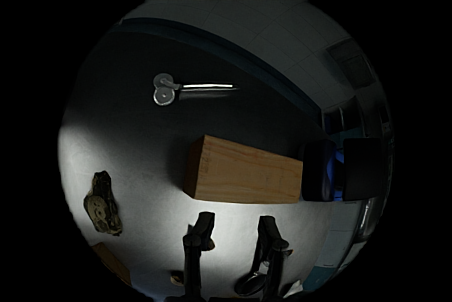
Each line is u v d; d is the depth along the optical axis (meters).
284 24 1.007
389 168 0.788
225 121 0.323
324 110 2.088
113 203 0.186
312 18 0.729
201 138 0.212
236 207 0.300
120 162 0.215
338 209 1.317
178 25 1.252
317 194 0.312
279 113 0.406
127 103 0.234
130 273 0.154
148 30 1.129
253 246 0.301
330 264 0.903
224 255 0.267
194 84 0.282
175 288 0.193
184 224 0.248
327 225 0.470
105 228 0.157
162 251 0.215
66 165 0.136
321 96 1.850
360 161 0.270
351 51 0.702
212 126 0.307
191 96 0.297
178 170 0.263
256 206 0.322
